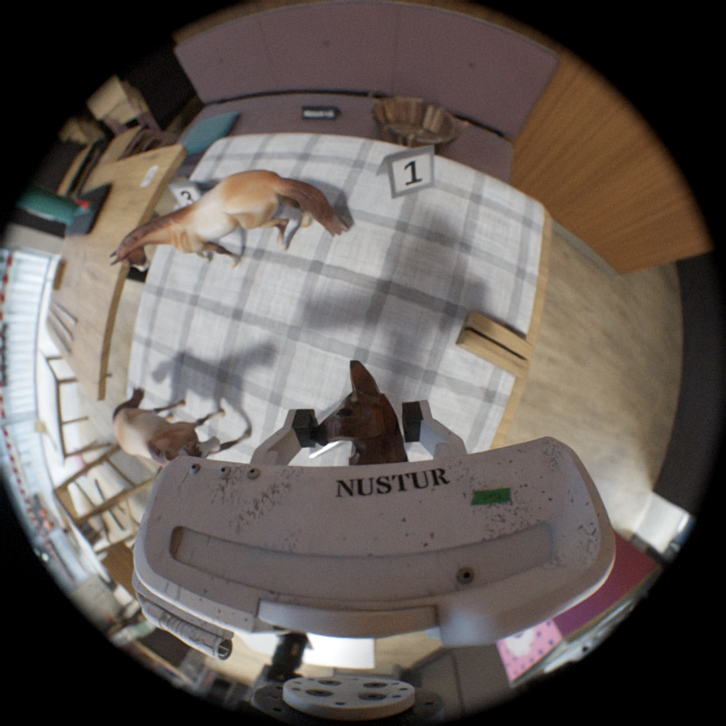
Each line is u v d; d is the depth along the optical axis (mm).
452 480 79
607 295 908
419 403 131
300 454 287
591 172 443
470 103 420
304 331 281
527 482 70
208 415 270
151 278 291
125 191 299
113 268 304
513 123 417
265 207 173
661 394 870
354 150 263
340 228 232
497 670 460
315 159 270
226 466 92
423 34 215
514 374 248
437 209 264
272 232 277
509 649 381
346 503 77
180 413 298
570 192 618
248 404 288
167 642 439
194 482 84
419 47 267
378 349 276
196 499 77
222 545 63
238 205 158
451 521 65
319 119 535
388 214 269
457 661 793
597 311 921
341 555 60
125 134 448
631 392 910
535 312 262
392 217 268
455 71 318
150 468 1139
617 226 569
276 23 192
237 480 87
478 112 442
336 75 436
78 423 1221
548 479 67
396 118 504
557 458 73
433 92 430
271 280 280
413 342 273
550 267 939
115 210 302
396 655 1109
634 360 901
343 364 279
